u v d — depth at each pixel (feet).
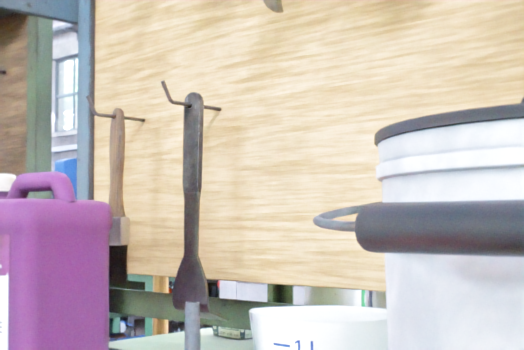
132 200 3.307
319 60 2.639
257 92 2.830
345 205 2.550
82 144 3.522
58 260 2.709
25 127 4.221
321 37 2.635
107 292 2.886
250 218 2.838
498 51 2.200
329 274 2.587
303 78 2.684
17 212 2.620
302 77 2.687
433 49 2.342
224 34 2.954
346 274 2.540
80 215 2.776
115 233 3.104
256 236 2.815
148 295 3.394
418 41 2.378
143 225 3.253
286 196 2.723
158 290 4.199
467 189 1.113
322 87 2.627
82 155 3.520
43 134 4.133
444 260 1.151
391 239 1.037
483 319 1.096
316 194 2.633
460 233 0.965
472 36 2.256
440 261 1.158
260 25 2.828
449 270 1.144
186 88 3.093
